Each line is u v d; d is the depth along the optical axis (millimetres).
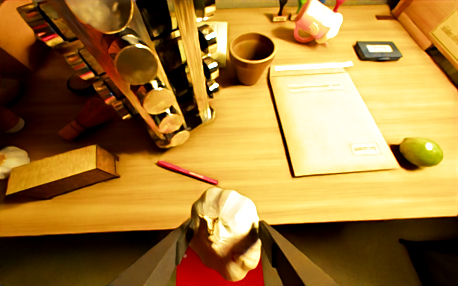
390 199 335
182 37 219
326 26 466
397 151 380
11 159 304
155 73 190
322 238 1082
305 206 330
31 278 996
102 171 307
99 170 300
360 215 322
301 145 367
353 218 320
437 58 592
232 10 634
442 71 491
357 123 390
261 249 1057
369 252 1049
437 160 322
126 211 326
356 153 358
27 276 1000
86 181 320
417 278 991
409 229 1104
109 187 347
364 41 525
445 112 427
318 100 420
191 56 249
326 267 1016
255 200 335
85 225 316
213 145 388
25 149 385
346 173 358
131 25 175
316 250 1054
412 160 345
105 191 343
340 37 561
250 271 997
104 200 336
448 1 467
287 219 320
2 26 424
